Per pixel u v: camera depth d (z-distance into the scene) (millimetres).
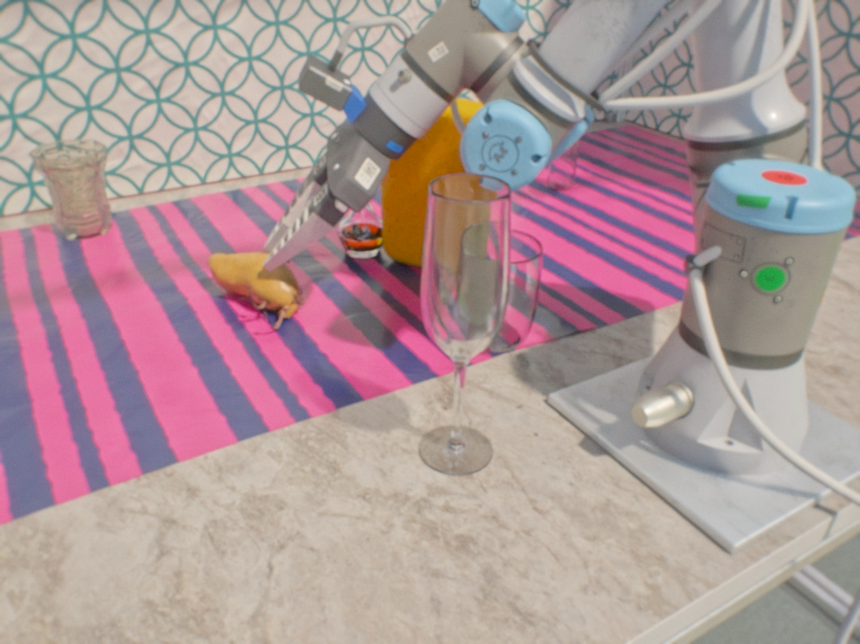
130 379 628
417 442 564
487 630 420
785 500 503
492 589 445
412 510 501
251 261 726
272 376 636
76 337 685
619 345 693
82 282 783
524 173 508
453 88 617
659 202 1026
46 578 445
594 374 650
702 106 565
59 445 552
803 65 1082
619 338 705
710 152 562
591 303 764
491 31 590
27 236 885
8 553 462
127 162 986
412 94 613
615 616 429
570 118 505
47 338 681
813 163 516
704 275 499
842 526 526
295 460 543
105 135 956
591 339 702
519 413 598
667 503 511
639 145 1268
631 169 1152
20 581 443
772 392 505
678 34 458
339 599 436
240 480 524
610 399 602
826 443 558
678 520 497
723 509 495
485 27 587
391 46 1111
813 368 665
